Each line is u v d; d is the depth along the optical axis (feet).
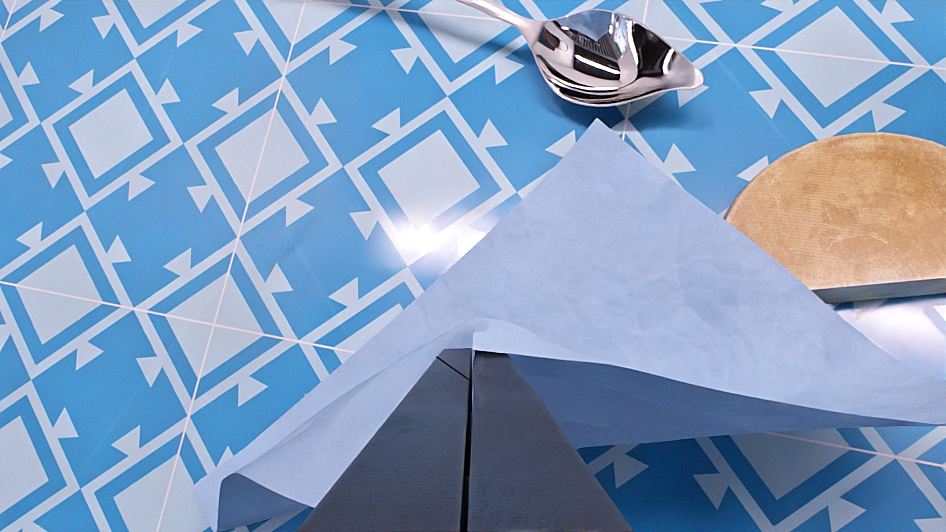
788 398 1.045
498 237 1.271
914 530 1.081
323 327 1.284
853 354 1.047
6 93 1.495
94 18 1.505
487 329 0.620
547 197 1.271
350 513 0.318
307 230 1.329
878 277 1.075
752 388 1.069
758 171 1.236
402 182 1.324
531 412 0.448
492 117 1.327
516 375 0.528
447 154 1.323
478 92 1.342
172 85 1.440
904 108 1.224
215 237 1.353
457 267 1.268
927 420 0.833
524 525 0.305
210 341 1.308
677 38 1.310
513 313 1.238
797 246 1.103
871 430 1.121
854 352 1.047
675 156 1.262
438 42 1.377
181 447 1.272
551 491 0.338
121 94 1.453
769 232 1.114
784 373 1.063
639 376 0.677
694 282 1.122
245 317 1.309
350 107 1.373
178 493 1.254
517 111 1.323
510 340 0.603
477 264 1.265
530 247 1.259
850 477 1.110
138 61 1.465
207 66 1.438
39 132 1.461
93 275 1.372
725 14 1.307
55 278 1.382
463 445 0.394
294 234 1.331
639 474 1.155
